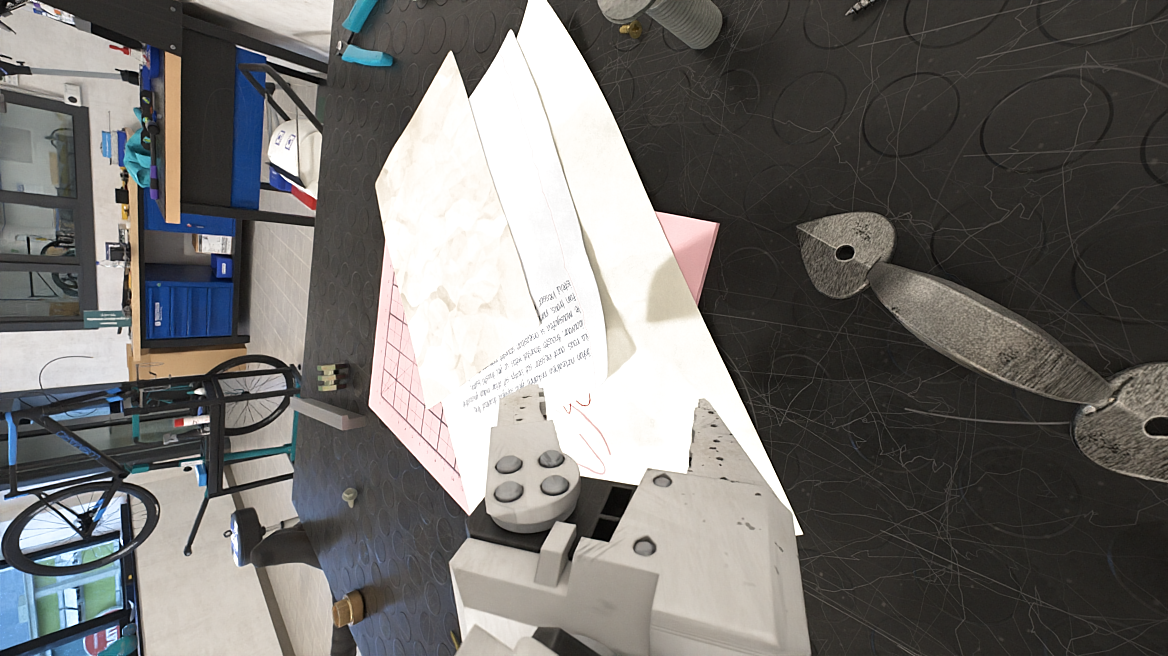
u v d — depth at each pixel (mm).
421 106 344
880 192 145
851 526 153
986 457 129
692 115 189
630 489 109
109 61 3982
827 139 155
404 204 361
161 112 1656
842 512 155
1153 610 109
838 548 156
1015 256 124
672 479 105
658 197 202
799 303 163
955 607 135
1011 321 102
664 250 197
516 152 265
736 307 179
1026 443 124
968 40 129
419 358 353
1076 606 118
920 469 140
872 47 145
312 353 544
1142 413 107
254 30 1859
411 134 355
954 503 135
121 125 4166
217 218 4295
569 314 237
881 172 145
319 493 542
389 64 375
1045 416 121
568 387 239
